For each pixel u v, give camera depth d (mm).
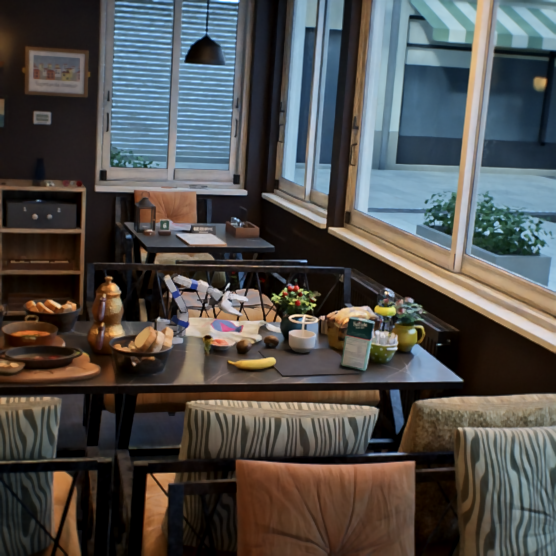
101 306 3292
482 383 4001
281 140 6764
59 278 6669
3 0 6174
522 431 2395
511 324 3725
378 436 4358
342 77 5490
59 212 6258
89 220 6650
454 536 2744
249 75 6813
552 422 2644
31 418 2335
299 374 3311
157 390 3129
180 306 3564
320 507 2208
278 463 2263
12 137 6377
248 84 6825
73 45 6362
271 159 6836
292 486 2211
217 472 2450
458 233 4338
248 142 6885
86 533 2967
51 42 6317
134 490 2389
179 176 6879
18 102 6339
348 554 2215
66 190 6212
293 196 6546
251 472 2225
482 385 4001
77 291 6523
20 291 6610
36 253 6585
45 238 6580
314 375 3321
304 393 4166
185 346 3553
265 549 2170
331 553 2214
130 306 6190
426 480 2440
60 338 3475
